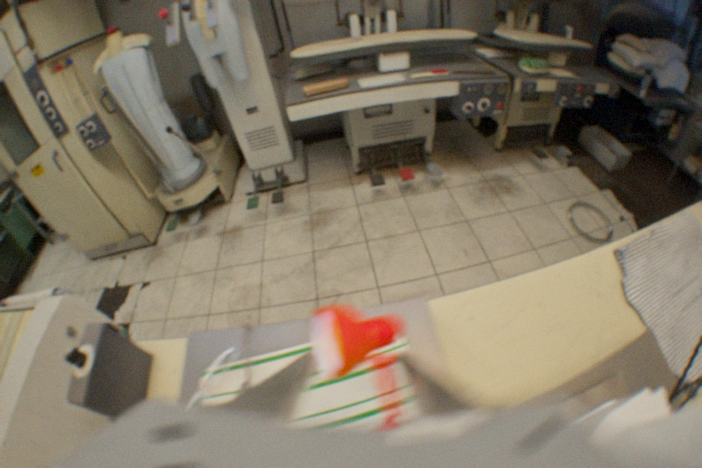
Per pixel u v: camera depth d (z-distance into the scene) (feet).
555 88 4.272
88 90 4.104
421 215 5.704
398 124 5.956
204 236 6.400
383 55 4.443
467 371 1.052
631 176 5.325
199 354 1.135
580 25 5.771
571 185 5.529
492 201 5.630
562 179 5.720
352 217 5.992
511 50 5.544
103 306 5.390
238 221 6.544
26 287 6.463
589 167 5.883
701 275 0.800
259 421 0.205
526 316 1.149
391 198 6.207
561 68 4.500
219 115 7.696
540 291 1.213
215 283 5.365
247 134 6.491
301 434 0.190
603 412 0.513
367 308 1.182
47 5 2.444
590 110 6.799
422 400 0.296
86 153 4.287
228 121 7.891
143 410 0.189
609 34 4.692
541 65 3.982
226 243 6.101
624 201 4.849
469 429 0.179
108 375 0.937
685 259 0.916
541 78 4.134
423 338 1.045
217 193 7.551
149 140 5.148
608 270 1.165
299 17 5.997
